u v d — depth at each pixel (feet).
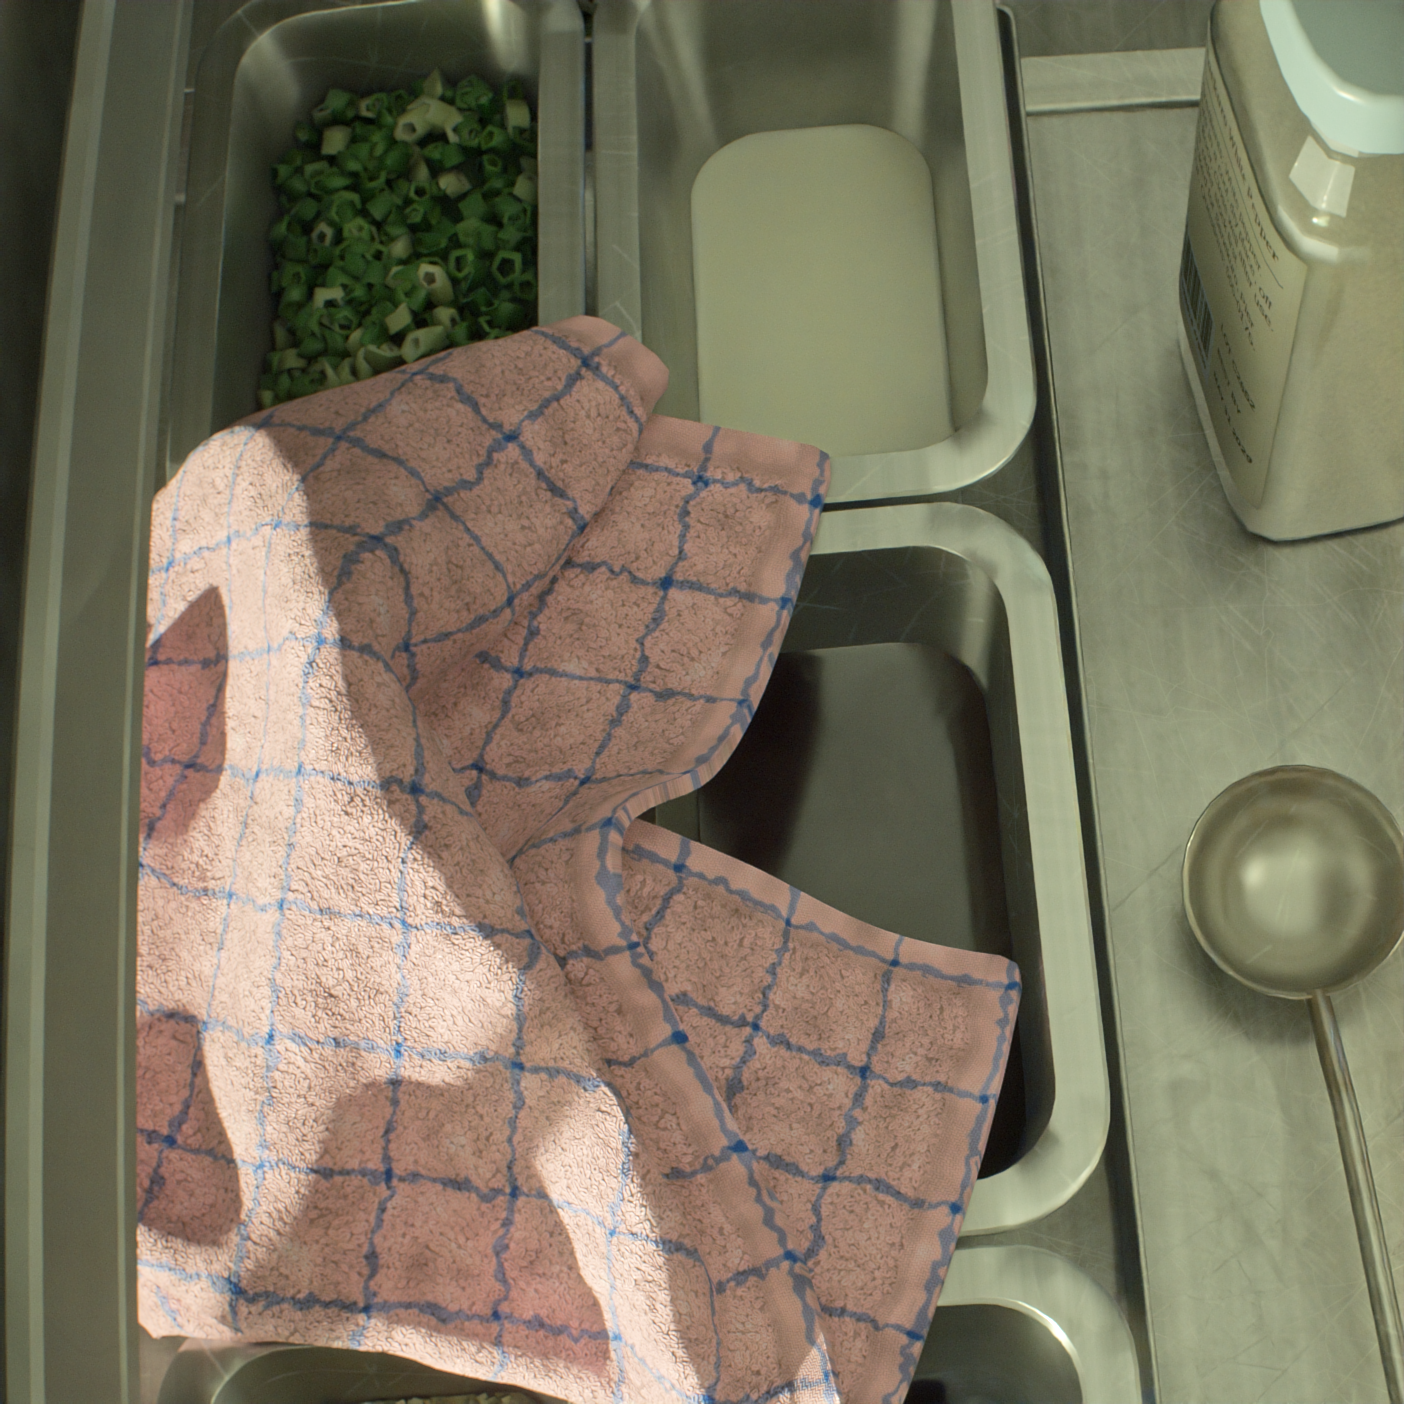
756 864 2.066
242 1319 1.697
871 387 2.297
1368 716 2.380
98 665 0.769
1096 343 2.493
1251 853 2.307
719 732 1.900
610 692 1.935
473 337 2.127
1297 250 1.970
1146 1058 2.270
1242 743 2.367
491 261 2.185
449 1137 1.754
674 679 1.939
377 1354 1.816
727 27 2.241
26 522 0.742
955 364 2.253
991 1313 1.854
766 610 1.958
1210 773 2.357
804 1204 1.820
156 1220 1.730
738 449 2.006
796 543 1.981
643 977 1.814
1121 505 2.439
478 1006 1.736
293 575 1.772
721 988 1.854
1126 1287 2.154
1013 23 2.353
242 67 2.132
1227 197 2.102
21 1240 0.671
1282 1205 2.233
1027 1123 2.017
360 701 1.726
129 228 0.820
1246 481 2.343
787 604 1.960
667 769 1.870
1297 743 2.369
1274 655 2.396
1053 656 1.974
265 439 1.886
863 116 2.375
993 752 2.104
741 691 1.925
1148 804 2.345
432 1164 1.750
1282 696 2.383
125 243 0.815
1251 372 2.187
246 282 2.123
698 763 1.871
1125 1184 2.076
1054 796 1.939
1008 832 2.041
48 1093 0.692
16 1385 0.658
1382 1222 2.232
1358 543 2.436
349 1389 1.900
